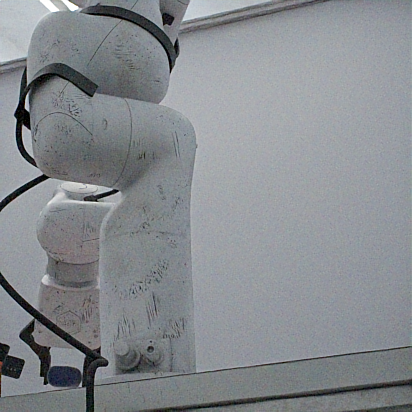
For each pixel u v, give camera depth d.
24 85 1.241
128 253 1.126
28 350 2.396
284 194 2.305
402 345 2.125
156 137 1.170
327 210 2.262
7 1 6.253
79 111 1.139
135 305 1.107
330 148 2.302
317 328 2.192
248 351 2.226
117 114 1.159
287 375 1.002
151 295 1.109
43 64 1.181
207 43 2.481
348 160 2.280
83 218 1.535
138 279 1.115
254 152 2.358
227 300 2.275
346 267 2.211
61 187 1.618
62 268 1.631
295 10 2.431
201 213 2.356
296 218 2.279
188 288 1.140
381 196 2.232
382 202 2.227
